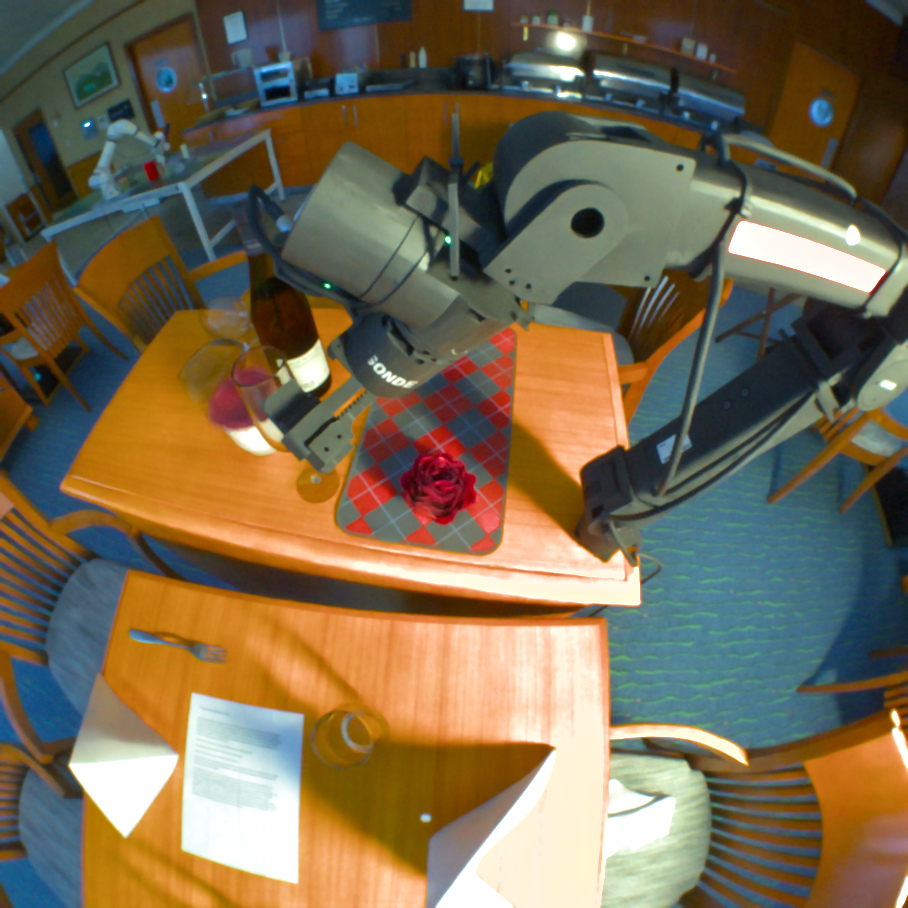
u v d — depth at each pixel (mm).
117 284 1046
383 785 396
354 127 2640
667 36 1888
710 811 491
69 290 1514
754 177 118
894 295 124
